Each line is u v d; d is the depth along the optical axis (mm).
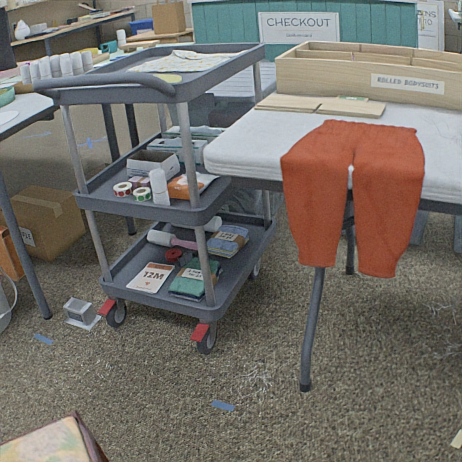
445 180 729
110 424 1199
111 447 1127
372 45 1327
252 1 3240
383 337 1421
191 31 4055
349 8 3000
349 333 1455
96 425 1194
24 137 3612
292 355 1398
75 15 5592
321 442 1110
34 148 3314
